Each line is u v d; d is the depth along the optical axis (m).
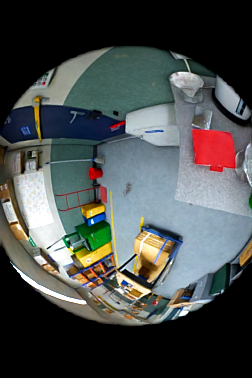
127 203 1.732
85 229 1.943
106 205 2.217
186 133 0.224
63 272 1.377
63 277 1.290
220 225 0.700
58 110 0.358
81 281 1.499
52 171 1.371
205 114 0.147
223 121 0.115
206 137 0.139
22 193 0.813
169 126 0.478
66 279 1.357
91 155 2.059
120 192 1.803
